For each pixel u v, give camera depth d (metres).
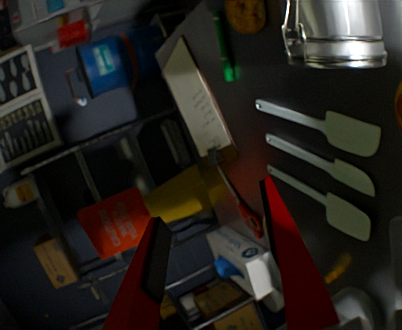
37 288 2.202
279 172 0.563
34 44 1.969
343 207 0.424
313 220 0.534
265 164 0.613
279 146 0.530
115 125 2.393
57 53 2.181
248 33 0.444
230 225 0.941
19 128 1.851
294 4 0.230
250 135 0.620
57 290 2.267
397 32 0.243
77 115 2.281
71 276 1.959
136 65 2.042
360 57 0.221
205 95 0.714
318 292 0.059
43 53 2.138
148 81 2.463
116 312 0.080
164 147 2.541
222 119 0.697
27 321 2.158
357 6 0.204
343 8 0.206
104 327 0.076
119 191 2.431
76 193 2.310
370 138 0.338
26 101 1.852
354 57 0.221
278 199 0.091
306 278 0.063
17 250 2.140
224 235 0.913
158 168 2.533
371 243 0.409
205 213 2.303
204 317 2.237
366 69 0.307
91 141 1.901
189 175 1.269
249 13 0.408
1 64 1.758
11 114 1.822
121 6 2.041
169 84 0.897
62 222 2.248
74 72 2.247
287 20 0.249
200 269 2.706
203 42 0.623
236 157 0.709
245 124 0.619
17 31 1.582
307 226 0.560
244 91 0.570
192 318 2.656
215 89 0.669
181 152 2.212
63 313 2.284
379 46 0.224
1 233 2.087
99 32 2.289
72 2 2.163
